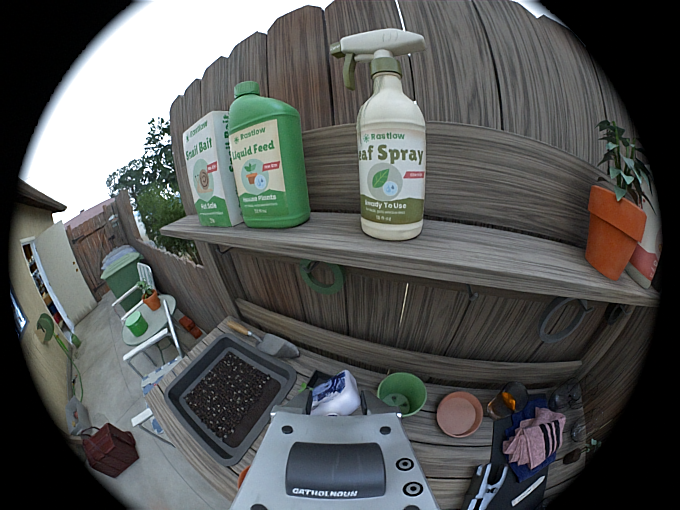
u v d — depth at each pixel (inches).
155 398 12.73
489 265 5.22
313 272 19.57
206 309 44.56
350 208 12.06
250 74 11.44
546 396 8.74
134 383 35.20
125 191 60.32
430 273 6.16
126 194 61.41
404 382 14.90
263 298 26.67
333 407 4.64
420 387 13.38
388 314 18.26
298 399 4.63
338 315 21.22
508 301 12.03
